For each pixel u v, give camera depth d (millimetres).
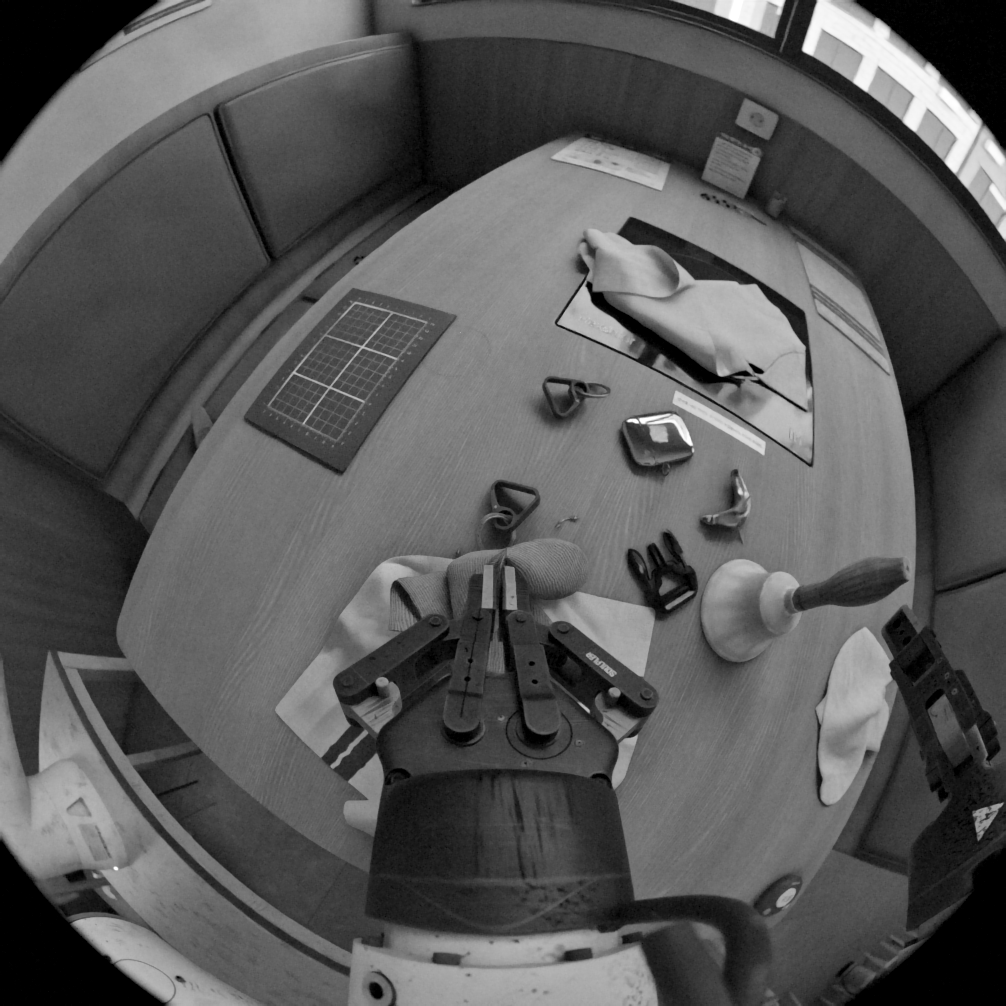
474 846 57
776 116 317
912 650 76
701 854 180
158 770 652
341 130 512
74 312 236
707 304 358
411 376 308
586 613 249
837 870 522
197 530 254
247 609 237
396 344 317
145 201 249
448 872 51
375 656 135
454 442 289
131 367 419
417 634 149
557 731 108
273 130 371
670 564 259
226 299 575
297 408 292
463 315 335
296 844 659
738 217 487
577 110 570
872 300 560
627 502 279
